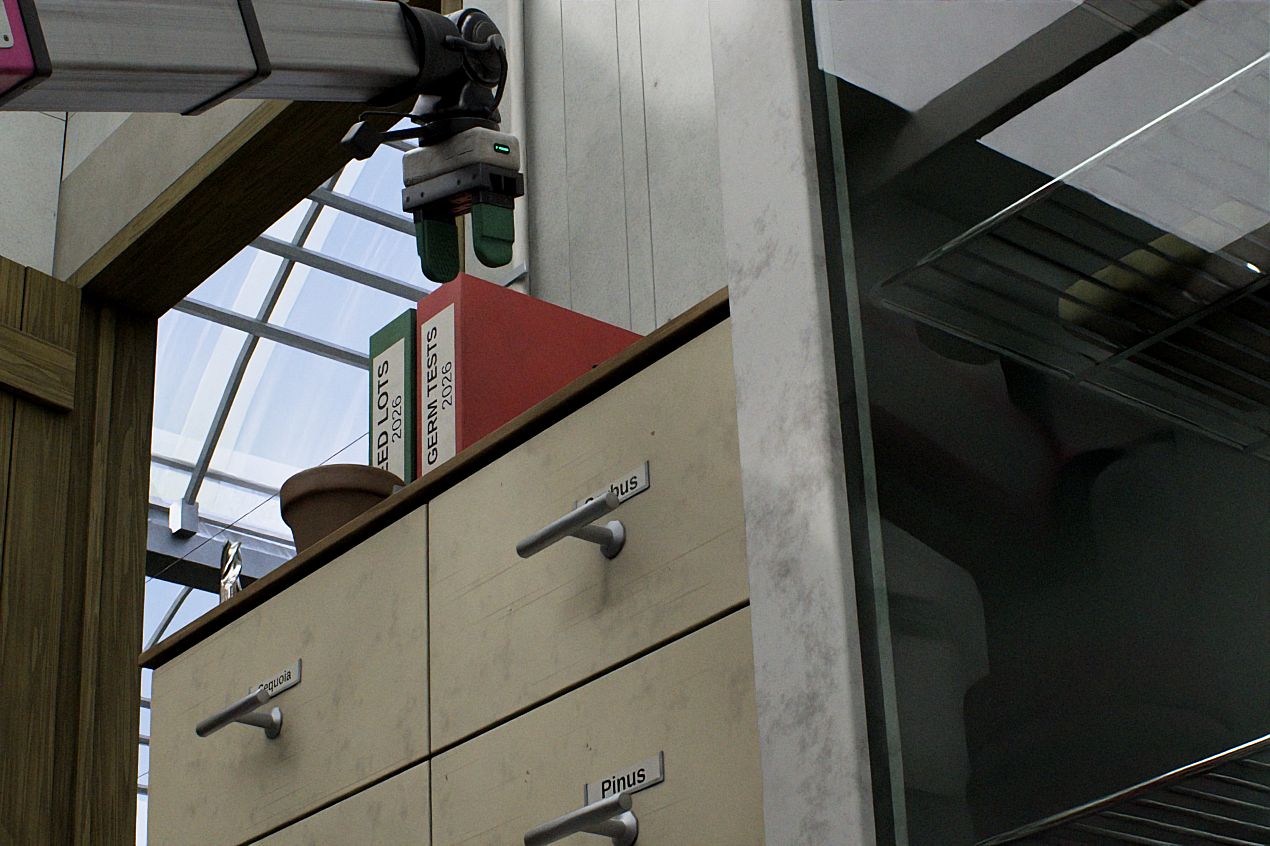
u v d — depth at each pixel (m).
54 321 3.749
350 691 1.885
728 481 1.583
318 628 1.948
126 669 3.635
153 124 3.765
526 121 2.873
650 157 2.661
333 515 2.063
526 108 2.893
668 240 2.594
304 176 3.566
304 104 3.400
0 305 3.673
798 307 1.342
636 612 1.624
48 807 3.429
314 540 2.064
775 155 1.393
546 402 1.762
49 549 3.592
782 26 1.420
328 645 1.929
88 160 3.943
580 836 1.609
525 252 2.782
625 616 1.632
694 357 1.646
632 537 1.649
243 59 1.784
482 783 1.713
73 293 3.800
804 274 1.345
